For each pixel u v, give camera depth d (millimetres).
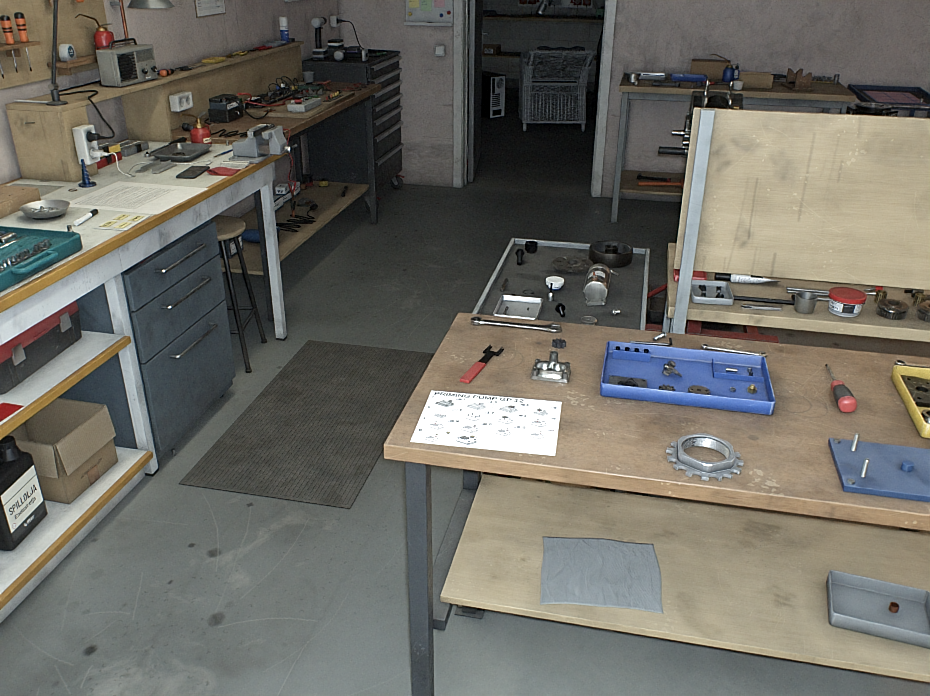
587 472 1400
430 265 4814
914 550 1902
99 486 2664
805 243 1893
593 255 2398
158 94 3537
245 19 4632
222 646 2208
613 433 1505
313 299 4344
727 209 1897
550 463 1417
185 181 3042
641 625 1686
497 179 6567
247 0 4632
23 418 2214
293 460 2993
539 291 2218
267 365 3667
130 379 2732
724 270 1961
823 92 4996
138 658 2169
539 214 5733
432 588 1680
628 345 1779
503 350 1807
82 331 2678
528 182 6493
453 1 5753
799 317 1980
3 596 2216
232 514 2715
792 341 3934
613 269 2372
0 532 2340
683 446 1447
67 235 2368
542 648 2211
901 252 1856
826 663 1616
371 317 4143
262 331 3839
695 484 1366
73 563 2496
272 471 2928
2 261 2156
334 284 4536
